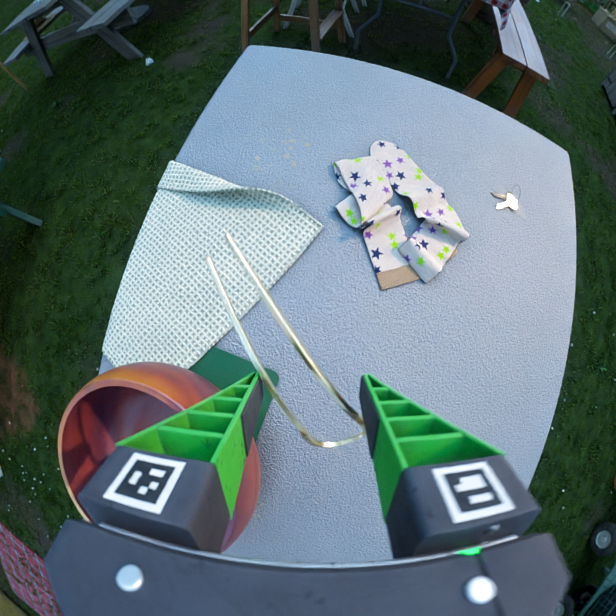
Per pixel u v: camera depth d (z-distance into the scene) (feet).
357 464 1.095
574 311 3.524
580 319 3.474
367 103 1.274
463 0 2.253
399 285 1.169
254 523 1.070
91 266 3.740
